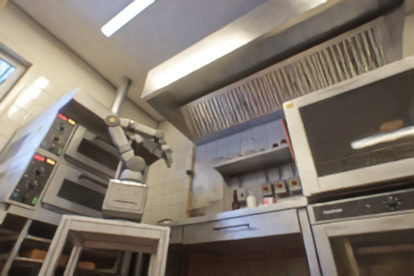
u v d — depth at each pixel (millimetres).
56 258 881
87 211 1443
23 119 1958
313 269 1040
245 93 2390
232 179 2255
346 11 1855
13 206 1139
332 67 2022
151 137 1564
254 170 2152
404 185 901
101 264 2159
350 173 972
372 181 898
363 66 1934
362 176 941
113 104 2589
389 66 1133
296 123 1258
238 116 2472
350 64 1963
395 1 1520
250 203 1498
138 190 1227
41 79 2198
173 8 2187
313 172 1062
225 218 1398
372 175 922
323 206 974
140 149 2107
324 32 2005
